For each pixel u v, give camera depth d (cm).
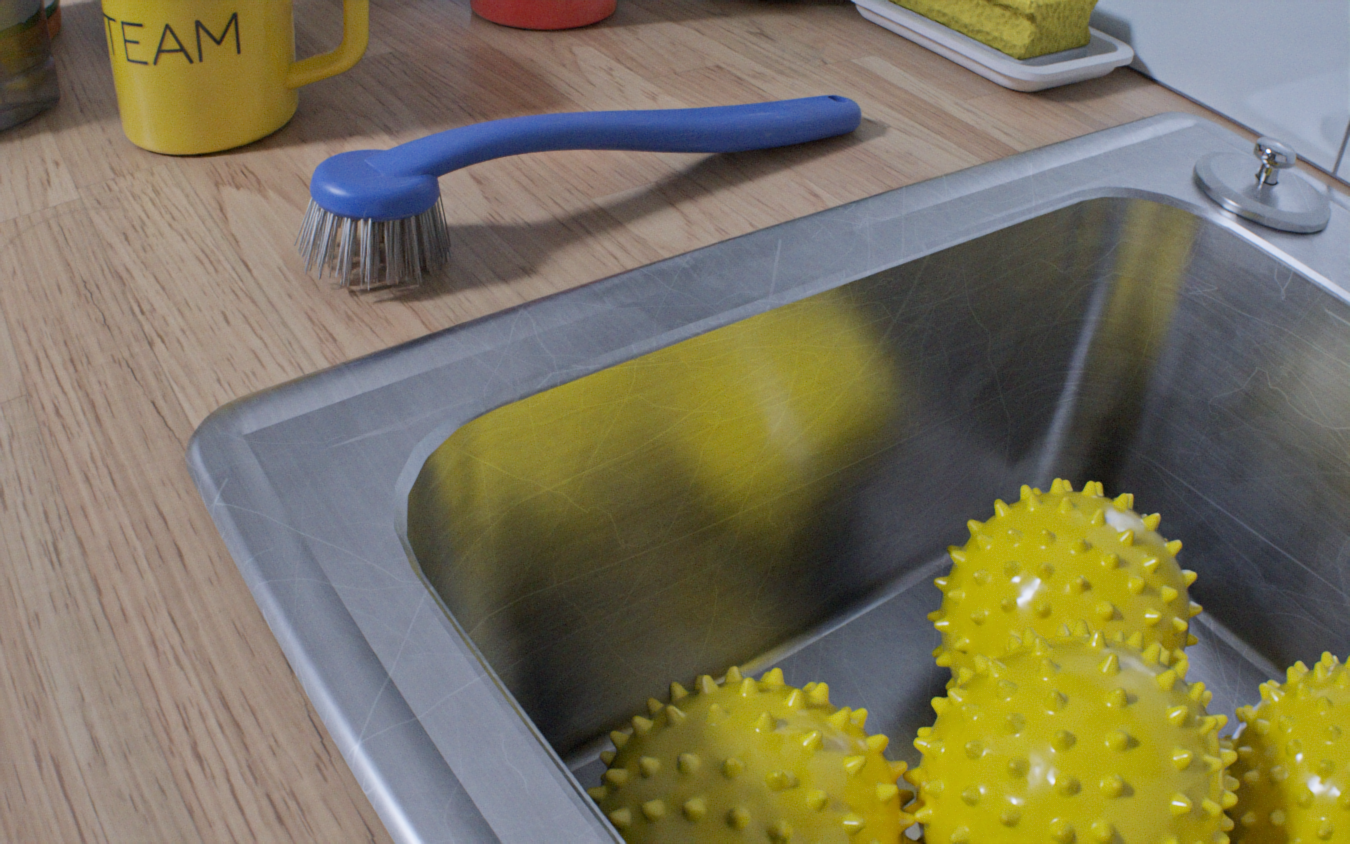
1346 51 48.4
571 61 53.6
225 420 31.1
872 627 49.9
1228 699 47.2
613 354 35.1
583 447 36.0
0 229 39.3
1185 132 52.9
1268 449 46.6
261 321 35.6
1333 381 43.2
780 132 45.7
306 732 23.8
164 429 31.2
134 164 43.7
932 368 45.4
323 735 23.8
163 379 33.0
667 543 40.8
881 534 49.3
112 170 43.2
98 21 56.9
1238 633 49.8
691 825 31.6
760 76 53.6
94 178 42.6
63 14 57.9
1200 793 30.2
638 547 39.9
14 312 35.2
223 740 23.4
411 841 21.7
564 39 55.9
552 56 54.0
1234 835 36.0
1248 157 49.6
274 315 35.9
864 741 34.6
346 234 35.8
